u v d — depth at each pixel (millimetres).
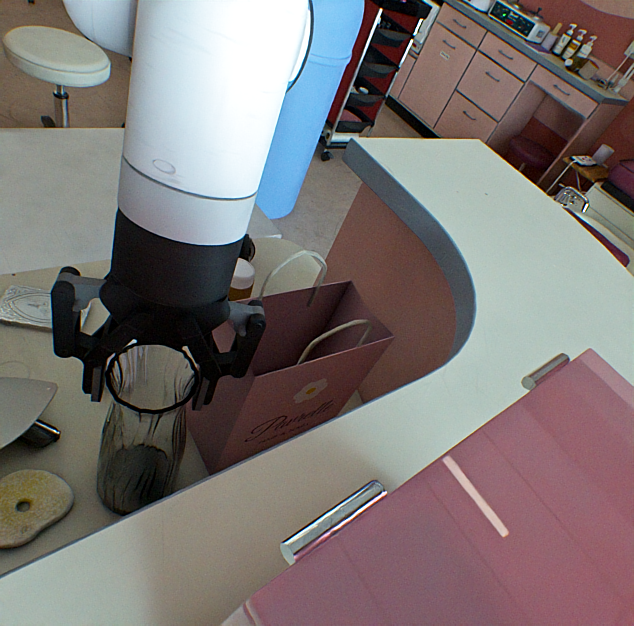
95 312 610
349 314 516
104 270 663
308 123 1884
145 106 212
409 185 492
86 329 589
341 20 1615
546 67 2778
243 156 229
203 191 231
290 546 80
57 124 1776
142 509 195
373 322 484
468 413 298
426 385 301
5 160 801
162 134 215
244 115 215
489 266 435
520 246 487
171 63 198
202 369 340
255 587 190
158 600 175
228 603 183
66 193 800
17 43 1506
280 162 1975
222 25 188
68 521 444
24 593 163
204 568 188
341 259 646
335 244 648
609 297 479
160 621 171
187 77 199
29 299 580
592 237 574
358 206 596
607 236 2231
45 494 442
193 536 194
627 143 2864
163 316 305
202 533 196
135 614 170
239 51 196
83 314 592
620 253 1808
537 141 3269
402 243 554
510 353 356
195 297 272
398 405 282
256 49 198
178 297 267
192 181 226
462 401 303
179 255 250
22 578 166
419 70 3457
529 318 399
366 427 262
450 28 3194
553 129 3157
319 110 1871
